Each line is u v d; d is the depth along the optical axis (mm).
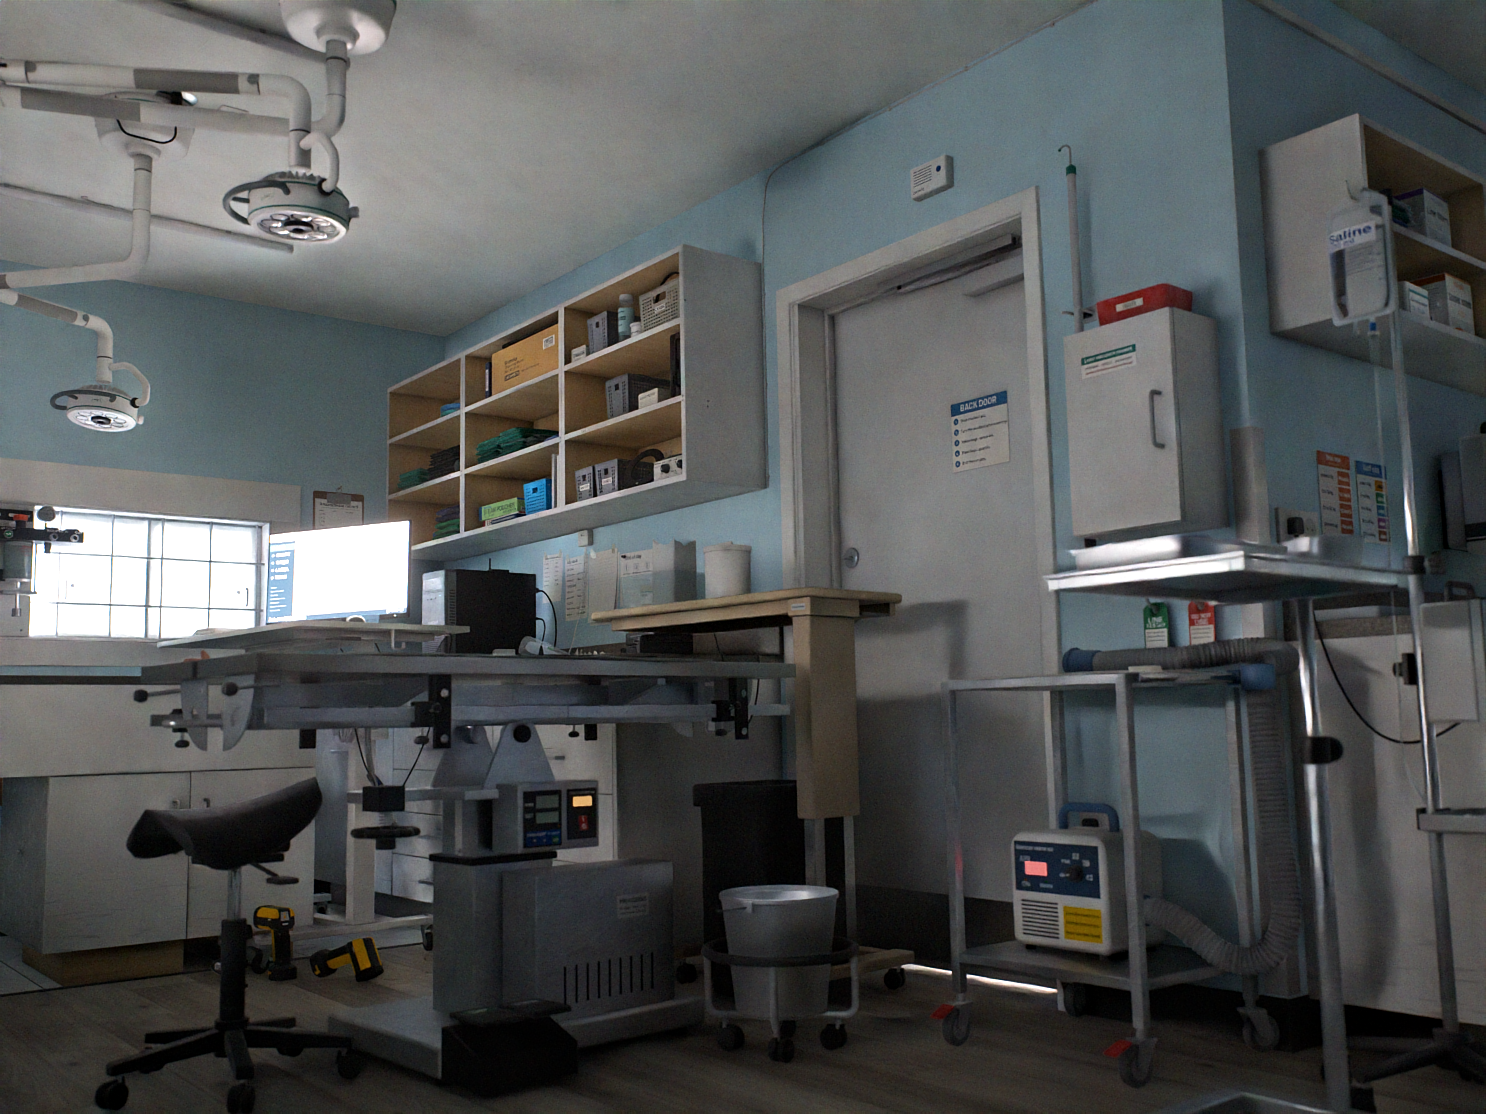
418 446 6003
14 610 4933
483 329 5974
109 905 3930
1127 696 2700
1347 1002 2857
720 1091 2649
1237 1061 2798
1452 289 3256
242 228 4881
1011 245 3723
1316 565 1943
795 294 4273
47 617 5199
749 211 4508
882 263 3969
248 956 4362
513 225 4904
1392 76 3612
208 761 4141
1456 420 3670
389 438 5932
